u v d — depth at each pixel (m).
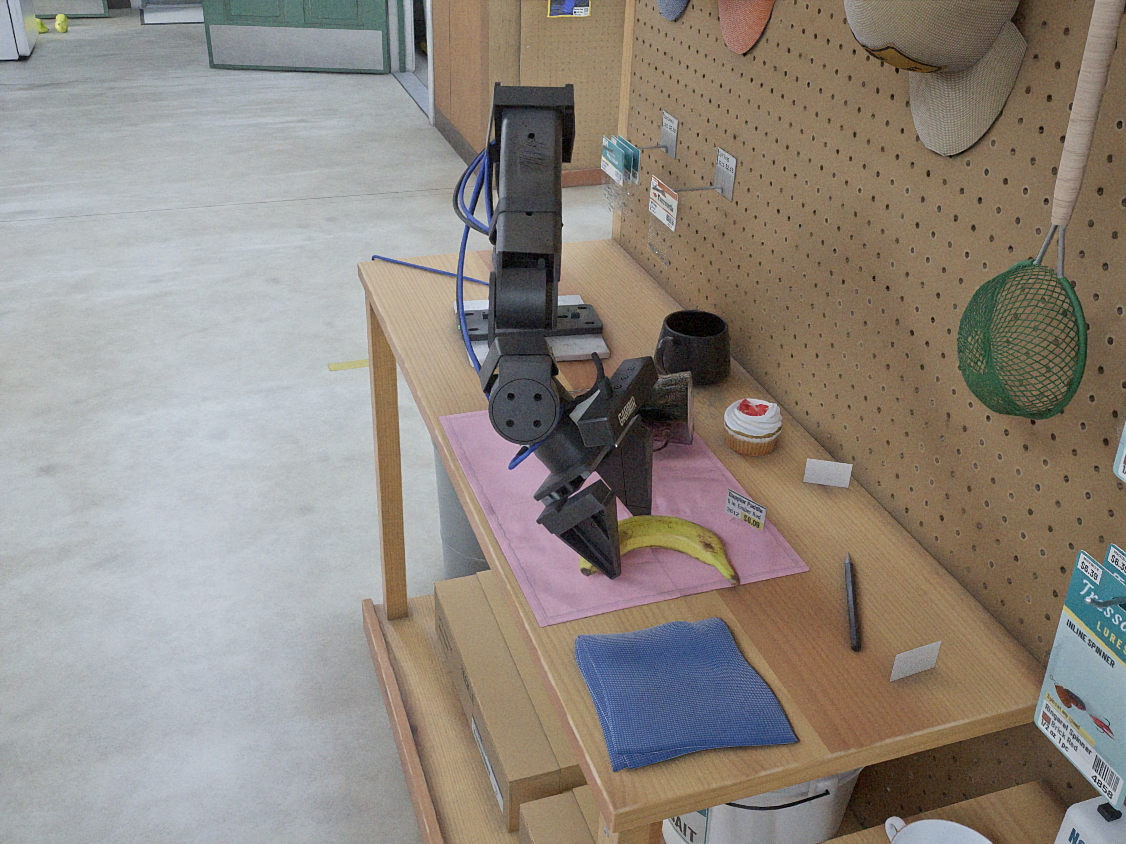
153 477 2.576
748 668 0.946
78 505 2.470
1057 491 0.926
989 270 0.968
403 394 2.958
